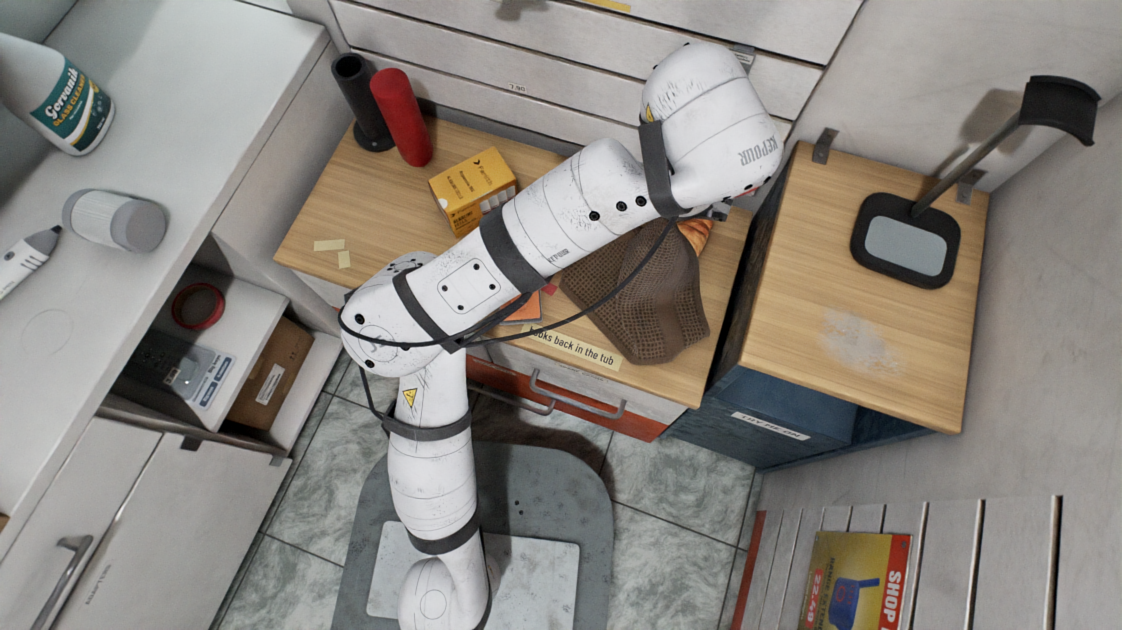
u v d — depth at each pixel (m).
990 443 0.621
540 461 1.096
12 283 0.788
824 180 0.791
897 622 0.674
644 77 0.792
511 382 1.243
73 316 0.786
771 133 0.376
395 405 0.643
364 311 0.496
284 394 1.350
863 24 0.633
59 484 0.749
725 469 1.370
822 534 0.946
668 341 0.878
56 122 0.813
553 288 0.936
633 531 1.327
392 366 0.515
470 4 0.782
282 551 1.326
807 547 0.994
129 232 0.765
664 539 1.320
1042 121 0.502
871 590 0.750
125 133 0.889
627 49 0.757
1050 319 0.593
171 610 1.062
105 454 0.804
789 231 0.765
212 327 1.116
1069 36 0.570
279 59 0.933
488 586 0.759
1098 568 0.451
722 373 0.819
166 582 1.022
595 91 0.851
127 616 0.953
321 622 1.274
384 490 1.083
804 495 1.083
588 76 0.828
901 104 0.709
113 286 0.800
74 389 0.750
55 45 0.952
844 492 0.924
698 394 0.873
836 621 0.811
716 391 0.881
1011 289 0.672
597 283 0.928
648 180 0.395
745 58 0.700
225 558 1.180
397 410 0.622
